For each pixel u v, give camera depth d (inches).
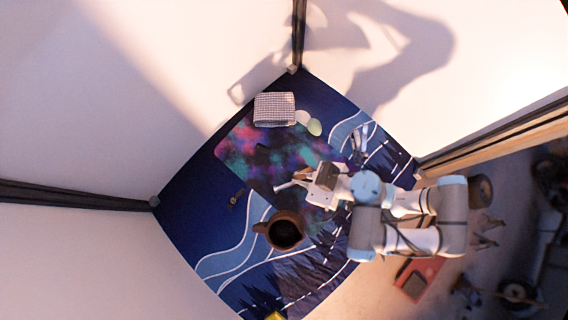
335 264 23.58
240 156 28.66
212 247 25.06
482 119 12.06
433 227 10.43
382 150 27.90
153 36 10.88
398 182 26.28
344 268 23.29
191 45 14.74
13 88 4.01
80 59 7.05
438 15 9.25
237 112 31.01
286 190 26.90
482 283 39.91
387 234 11.04
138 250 17.30
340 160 27.71
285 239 24.02
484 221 47.82
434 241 9.60
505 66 7.14
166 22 10.80
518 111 7.98
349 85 27.63
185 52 14.85
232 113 30.15
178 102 19.10
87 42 6.75
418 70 15.64
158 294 14.37
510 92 7.88
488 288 38.51
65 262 7.57
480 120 12.36
